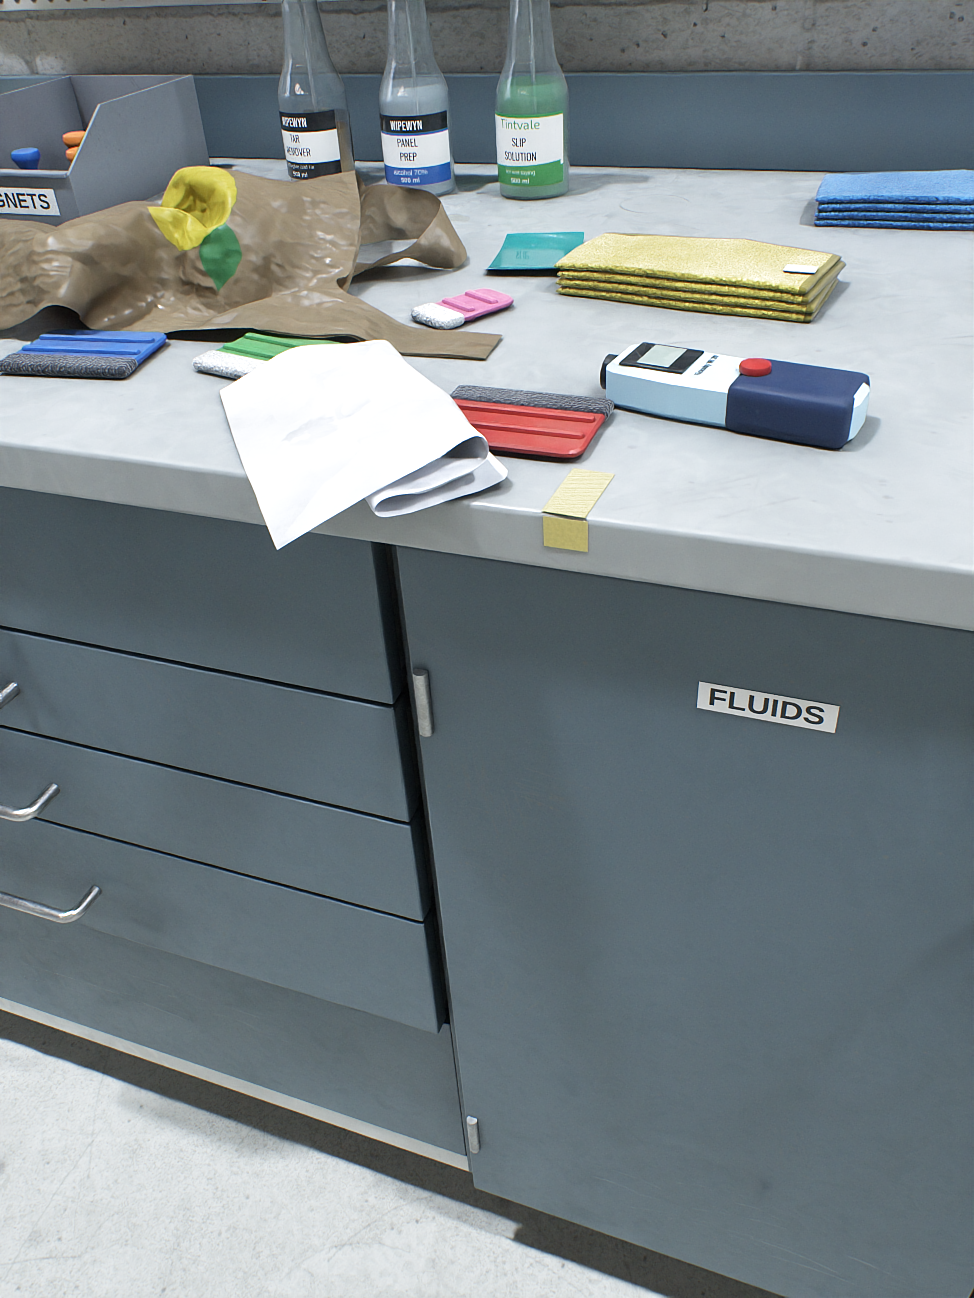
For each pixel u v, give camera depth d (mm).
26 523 720
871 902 641
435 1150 1081
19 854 995
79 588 740
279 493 575
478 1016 869
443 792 723
